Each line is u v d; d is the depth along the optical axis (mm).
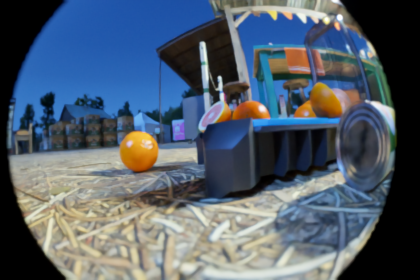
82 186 151
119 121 9518
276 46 940
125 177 218
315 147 151
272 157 149
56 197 96
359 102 66
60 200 92
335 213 57
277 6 1600
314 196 90
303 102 1084
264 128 132
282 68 1316
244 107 261
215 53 5354
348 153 86
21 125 14462
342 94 186
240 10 1679
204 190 149
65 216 68
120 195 134
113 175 232
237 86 1379
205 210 102
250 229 70
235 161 112
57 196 99
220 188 120
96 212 88
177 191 150
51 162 395
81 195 119
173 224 83
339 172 123
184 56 5004
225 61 6115
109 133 10093
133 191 150
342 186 87
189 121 2424
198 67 6016
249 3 1676
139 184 179
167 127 19738
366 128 61
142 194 141
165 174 238
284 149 129
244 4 1714
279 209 87
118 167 323
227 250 55
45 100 22813
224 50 5294
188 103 2426
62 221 59
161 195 139
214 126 143
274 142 147
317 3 1048
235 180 112
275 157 146
